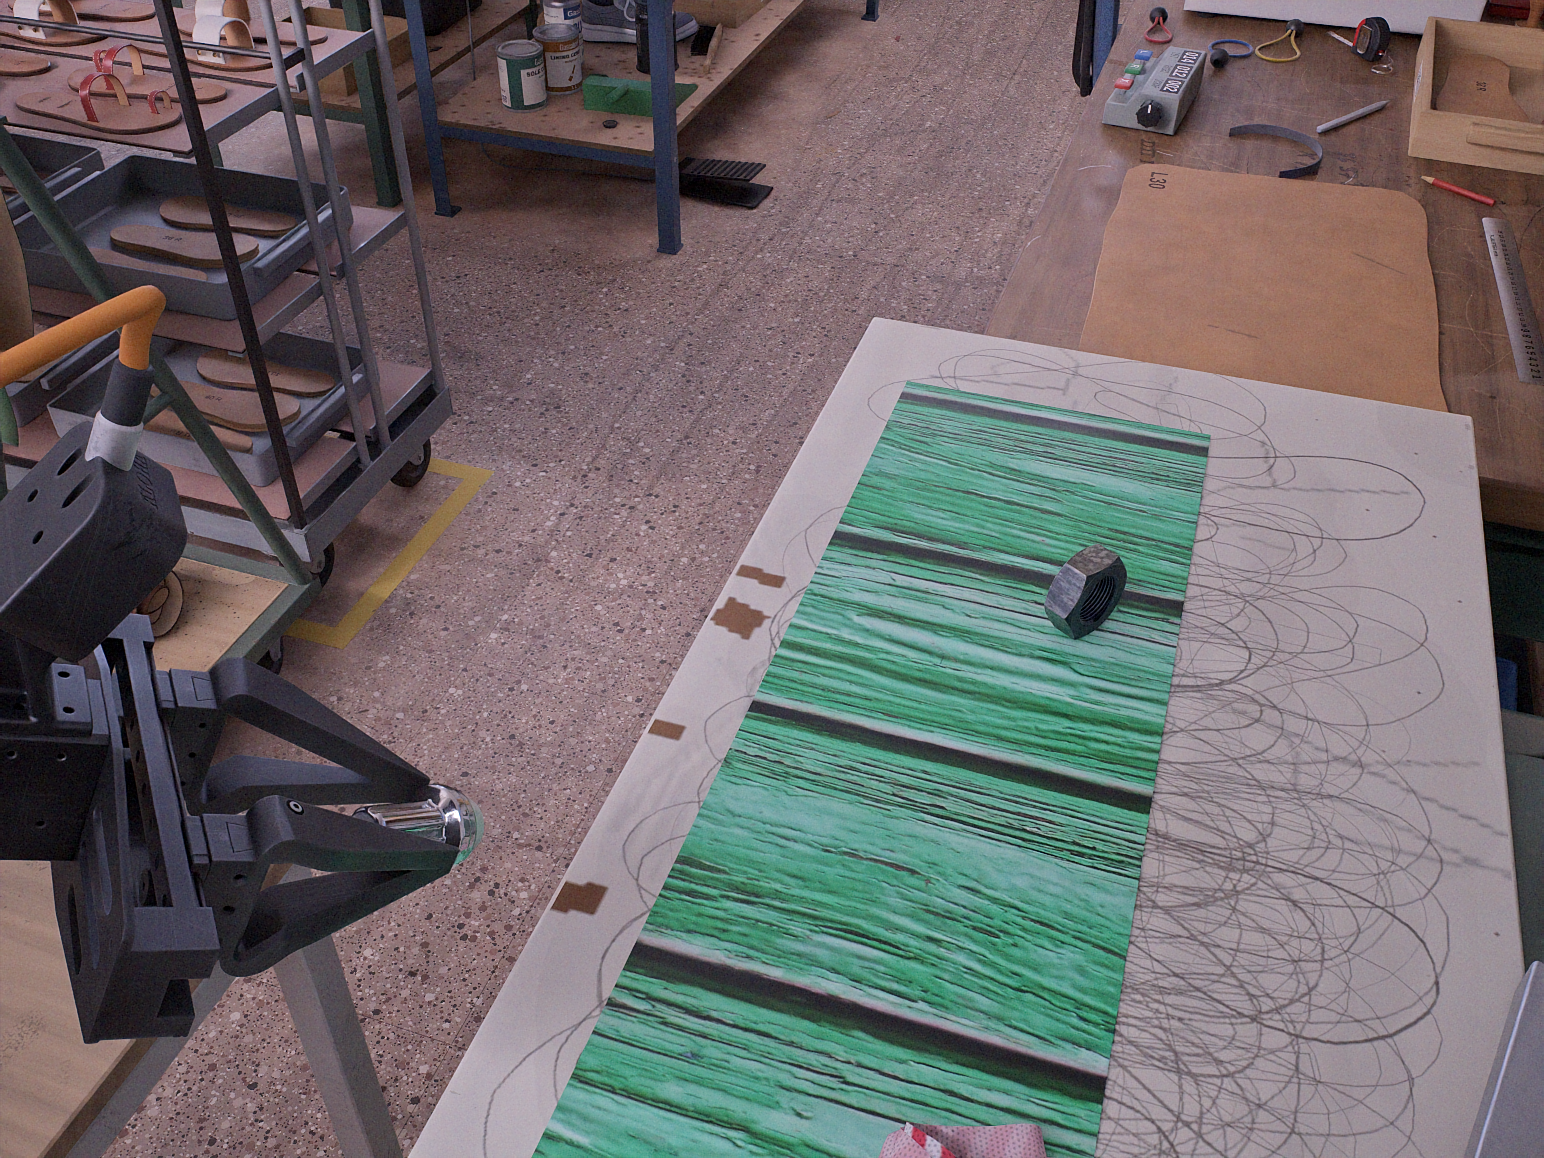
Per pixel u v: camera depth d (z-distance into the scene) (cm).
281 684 45.8
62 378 229.0
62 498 34.8
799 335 295.4
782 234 331.4
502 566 236.2
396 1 360.4
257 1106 161.1
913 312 303.1
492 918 181.3
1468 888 64.4
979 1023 58.7
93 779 38.6
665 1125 55.2
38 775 37.8
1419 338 121.3
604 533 243.3
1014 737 71.4
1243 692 74.2
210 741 44.4
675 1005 59.3
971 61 419.5
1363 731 72.0
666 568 236.0
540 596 230.3
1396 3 176.8
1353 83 168.4
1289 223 138.3
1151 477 88.8
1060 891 64.0
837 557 82.5
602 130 317.9
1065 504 86.6
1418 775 69.7
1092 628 77.3
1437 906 63.6
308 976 78.3
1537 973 52.2
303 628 223.9
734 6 366.4
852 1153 54.3
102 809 37.9
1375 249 134.1
